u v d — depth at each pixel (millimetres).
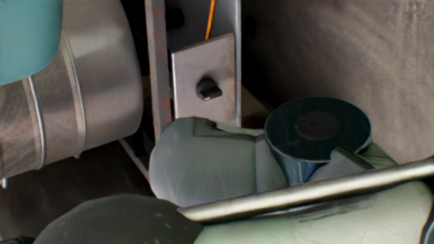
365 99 2040
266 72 2447
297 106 127
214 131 125
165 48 1691
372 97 2011
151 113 2227
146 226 81
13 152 1724
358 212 81
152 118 2211
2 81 327
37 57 323
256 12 2392
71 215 84
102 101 1754
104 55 1725
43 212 1959
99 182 2031
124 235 80
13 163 1753
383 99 1974
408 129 1923
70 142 1788
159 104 1757
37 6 299
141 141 1968
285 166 120
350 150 118
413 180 84
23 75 330
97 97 1744
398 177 84
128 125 1843
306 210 86
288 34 2271
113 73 1741
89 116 1760
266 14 2345
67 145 1792
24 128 1699
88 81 1722
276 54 2363
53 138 1751
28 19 301
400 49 1861
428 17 1747
